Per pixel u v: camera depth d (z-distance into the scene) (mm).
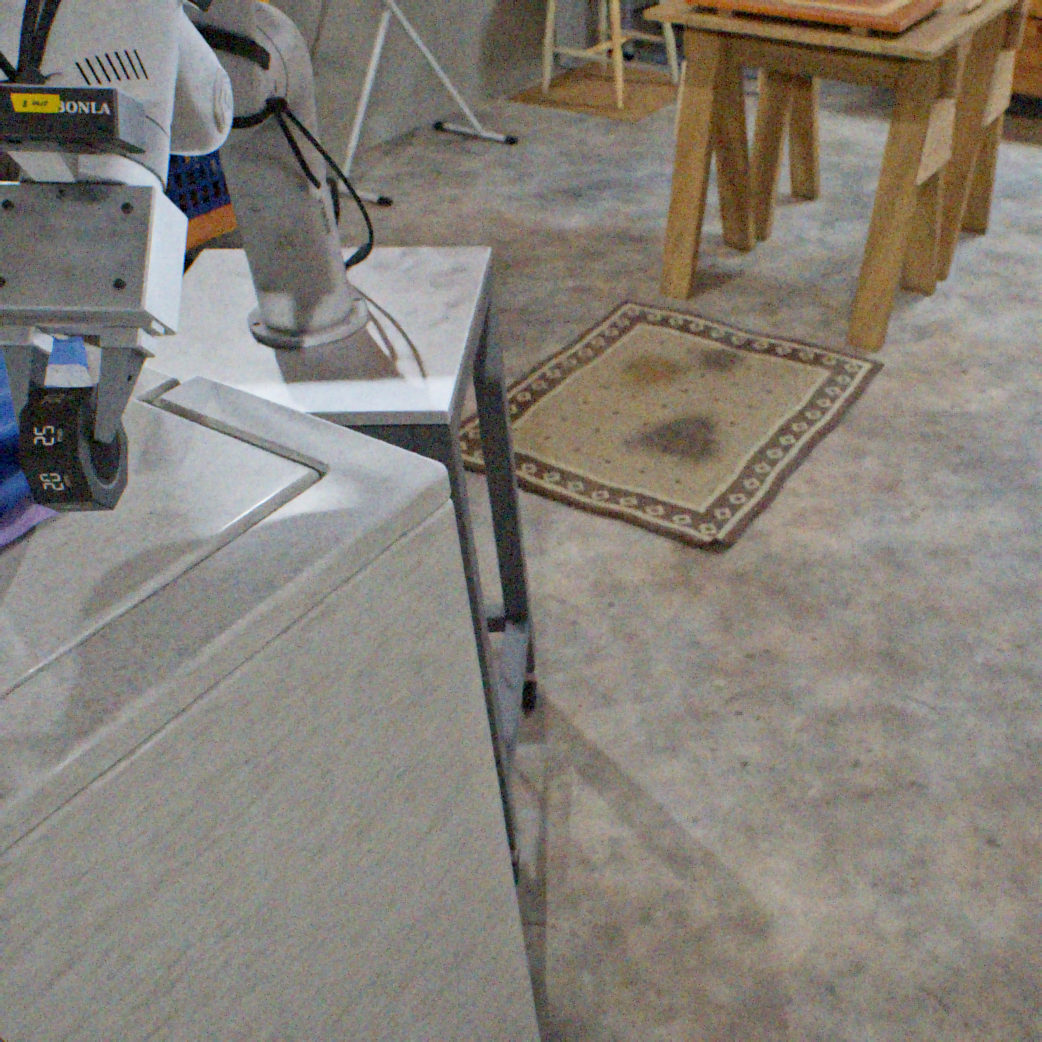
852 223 3370
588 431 2447
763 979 1430
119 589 651
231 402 817
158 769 606
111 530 696
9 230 596
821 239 3277
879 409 2525
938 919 1497
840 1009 1397
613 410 2515
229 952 714
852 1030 1376
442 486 749
